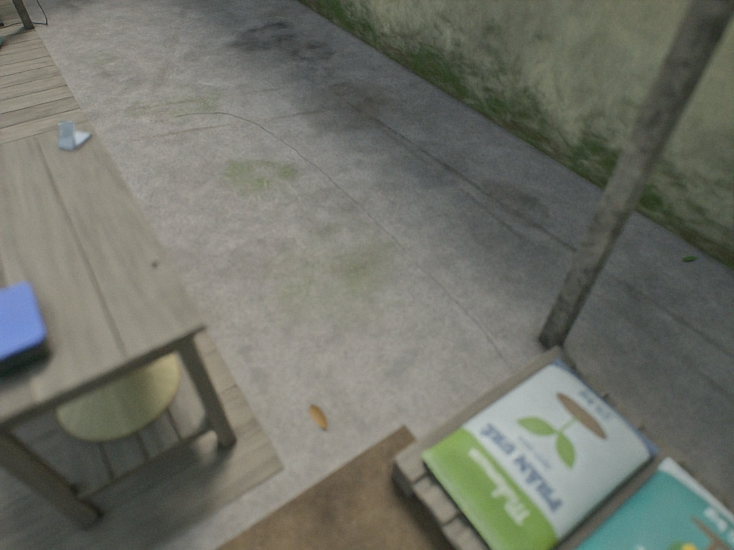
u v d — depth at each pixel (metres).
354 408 1.890
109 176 1.679
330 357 2.045
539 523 1.394
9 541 1.553
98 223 1.515
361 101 3.526
